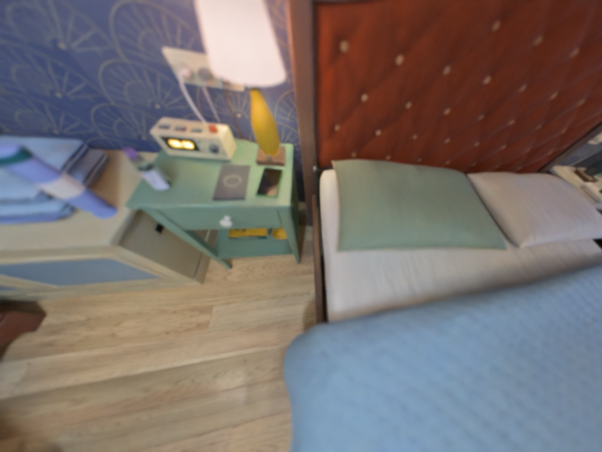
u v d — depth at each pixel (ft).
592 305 1.828
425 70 1.833
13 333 2.209
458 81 1.974
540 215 2.245
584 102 2.481
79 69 1.678
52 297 2.527
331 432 1.032
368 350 1.182
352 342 1.217
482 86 2.089
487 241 1.949
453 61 1.830
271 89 2.049
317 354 1.252
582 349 1.580
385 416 1.079
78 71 1.688
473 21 1.571
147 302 2.797
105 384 2.275
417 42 1.663
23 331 2.285
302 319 3.107
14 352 2.258
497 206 2.427
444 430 1.106
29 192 1.513
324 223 2.119
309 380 1.200
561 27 1.720
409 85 1.946
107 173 2.059
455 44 1.701
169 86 1.886
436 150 2.787
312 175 2.833
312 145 2.389
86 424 2.086
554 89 2.214
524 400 1.280
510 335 1.464
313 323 3.109
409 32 1.577
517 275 2.148
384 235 1.666
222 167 1.998
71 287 2.384
